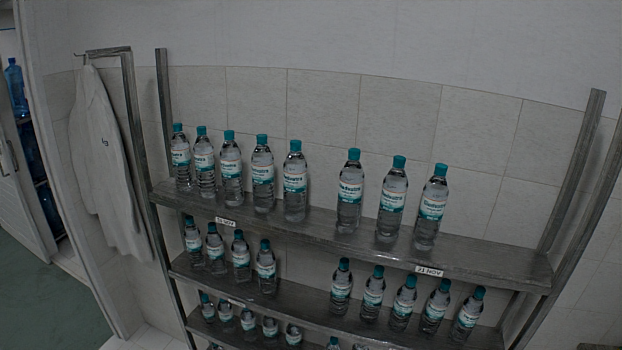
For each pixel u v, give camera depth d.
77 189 1.277
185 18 0.859
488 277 0.662
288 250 1.075
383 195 0.748
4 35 4.363
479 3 0.592
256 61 0.840
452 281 0.897
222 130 0.972
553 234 0.695
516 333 0.886
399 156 0.723
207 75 0.911
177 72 0.945
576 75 0.565
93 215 1.388
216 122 0.967
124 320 1.652
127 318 1.677
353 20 0.710
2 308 1.652
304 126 0.868
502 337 0.858
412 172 0.811
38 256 2.212
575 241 0.556
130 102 0.836
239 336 1.249
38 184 2.148
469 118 0.703
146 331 1.768
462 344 0.851
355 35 0.723
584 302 0.753
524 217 0.740
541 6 0.541
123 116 1.119
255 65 0.846
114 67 1.040
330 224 0.864
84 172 1.241
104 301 1.508
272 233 0.835
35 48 0.939
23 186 1.962
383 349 0.879
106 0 0.934
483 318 0.909
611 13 0.478
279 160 0.941
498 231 0.783
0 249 2.226
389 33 0.693
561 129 0.624
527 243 0.762
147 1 0.879
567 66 0.567
